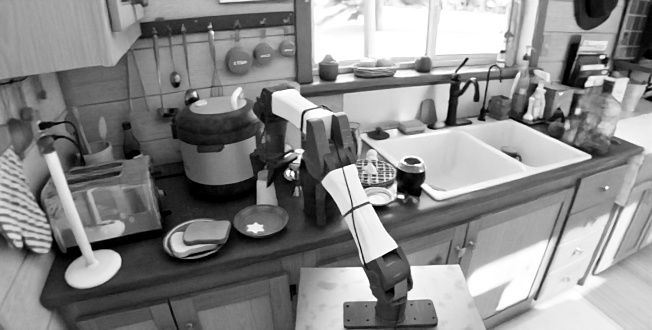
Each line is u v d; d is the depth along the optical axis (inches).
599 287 75.08
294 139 51.16
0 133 25.37
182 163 53.04
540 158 62.80
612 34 78.92
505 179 47.34
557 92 68.25
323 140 29.53
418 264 47.66
